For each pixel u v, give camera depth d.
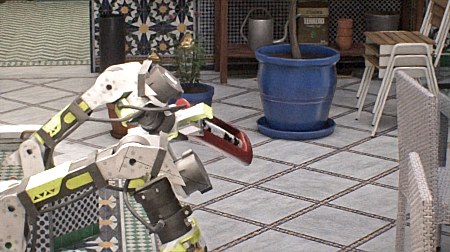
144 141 1.720
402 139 4.516
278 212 5.418
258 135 6.805
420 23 8.258
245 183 5.870
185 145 6.581
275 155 6.382
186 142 6.645
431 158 4.130
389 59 6.647
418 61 6.700
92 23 8.474
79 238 5.017
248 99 7.729
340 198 5.627
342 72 8.624
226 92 7.934
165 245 1.720
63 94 7.862
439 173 4.557
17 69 8.702
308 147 6.548
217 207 5.489
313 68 6.590
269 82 6.669
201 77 8.421
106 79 2.027
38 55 9.256
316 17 8.456
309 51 7.021
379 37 6.853
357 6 8.658
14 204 1.701
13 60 9.052
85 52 9.381
